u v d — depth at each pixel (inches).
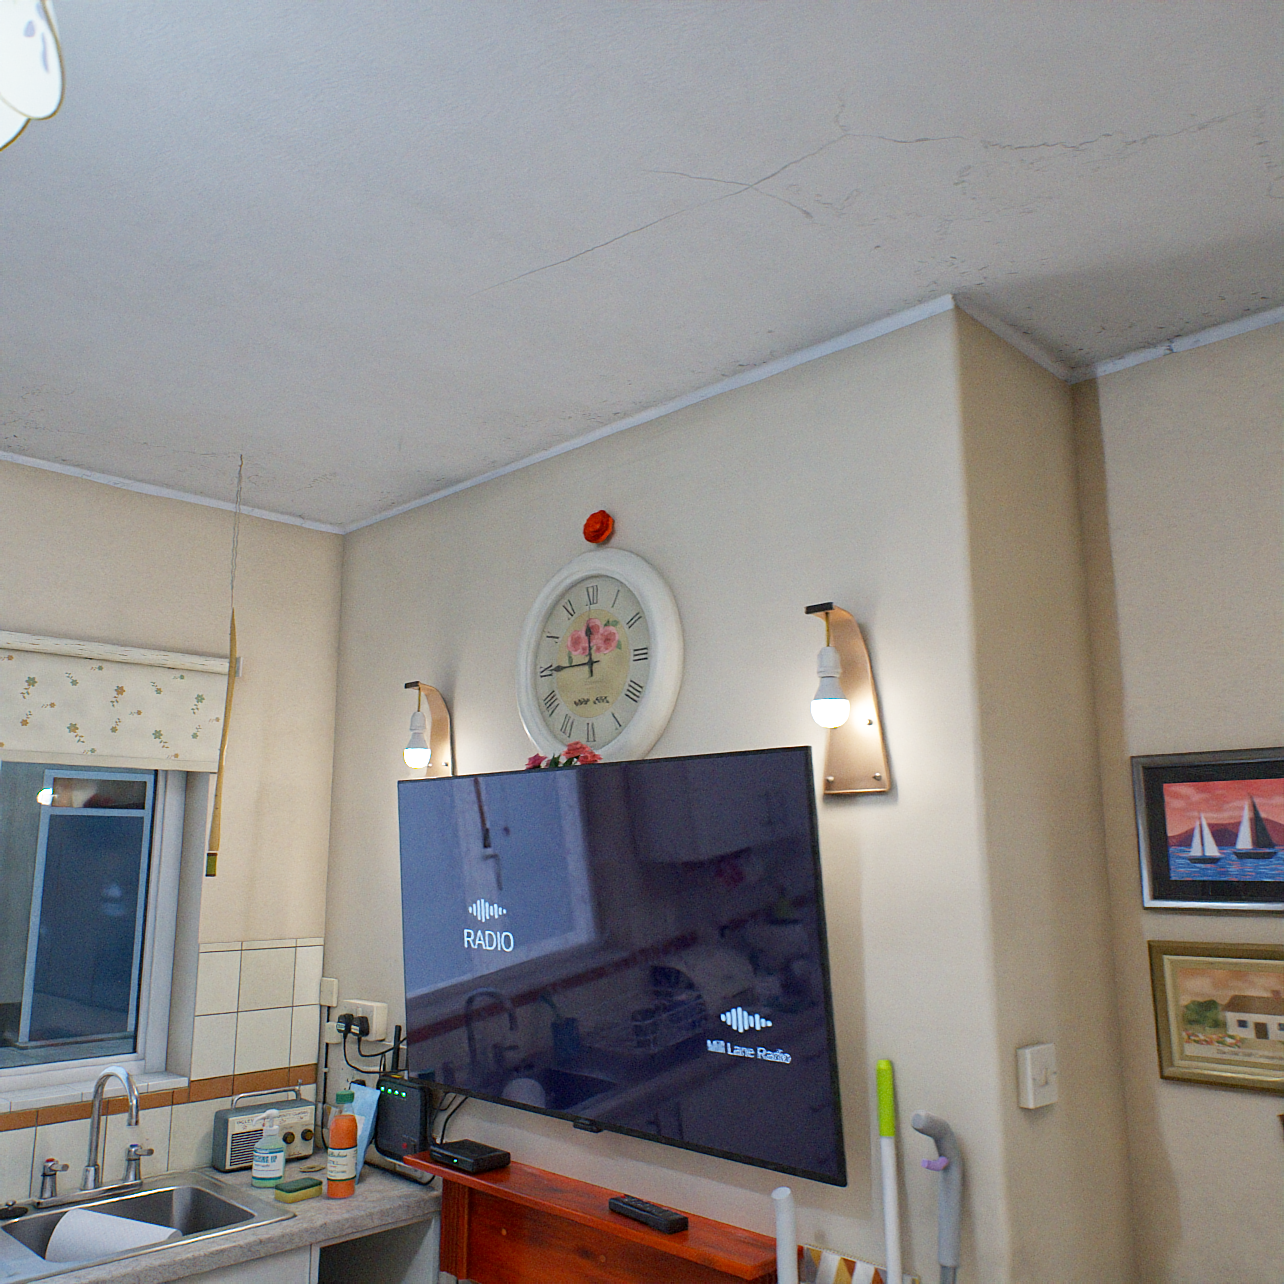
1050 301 76.54
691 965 78.54
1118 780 81.19
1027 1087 67.34
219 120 57.70
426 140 59.32
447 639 112.02
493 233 68.16
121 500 111.85
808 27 51.27
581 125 58.12
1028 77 54.57
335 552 128.22
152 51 52.76
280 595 122.68
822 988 70.79
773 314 78.34
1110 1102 76.28
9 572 103.71
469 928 96.42
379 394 91.81
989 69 54.01
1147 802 78.95
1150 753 79.86
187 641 114.69
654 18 50.72
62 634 106.26
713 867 77.53
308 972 118.81
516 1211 92.16
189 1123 108.21
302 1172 106.56
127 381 89.27
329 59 53.30
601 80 54.76
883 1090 70.31
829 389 82.05
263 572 121.62
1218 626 77.76
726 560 86.99
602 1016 84.52
